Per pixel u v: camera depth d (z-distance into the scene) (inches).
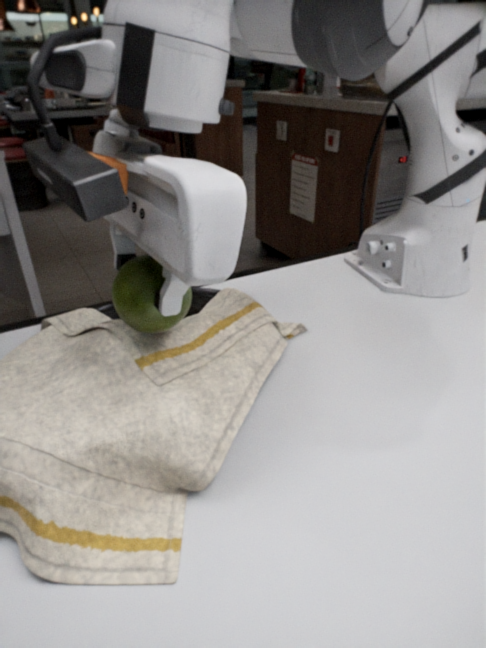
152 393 15.45
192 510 15.01
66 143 13.12
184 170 11.38
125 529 14.19
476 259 33.40
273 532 14.27
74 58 11.83
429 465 16.53
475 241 36.69
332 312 26.68
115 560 13.43
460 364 21.96
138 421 14.25
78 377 15.73
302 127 83.05
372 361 22.28
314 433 18.03
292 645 11.50
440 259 27.31
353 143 72.69
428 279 27.86
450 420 18.57
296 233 93.60
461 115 85.72
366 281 30.36
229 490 15.69
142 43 11.03
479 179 25.33
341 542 13.94
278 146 91.33
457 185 25.11
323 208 83.68
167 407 14.83
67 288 95.43
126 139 14.41
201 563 13.42
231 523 14.57
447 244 26.89
